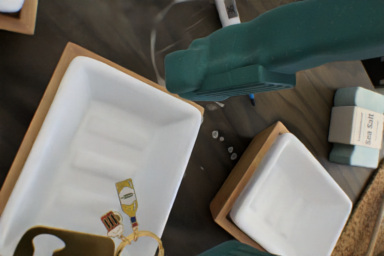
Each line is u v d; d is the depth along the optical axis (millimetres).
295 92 294
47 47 185
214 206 227
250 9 263
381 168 365
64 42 189
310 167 241
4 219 135
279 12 78
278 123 234
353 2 64
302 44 74
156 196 180
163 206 175
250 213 239
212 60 97
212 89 96
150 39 218
